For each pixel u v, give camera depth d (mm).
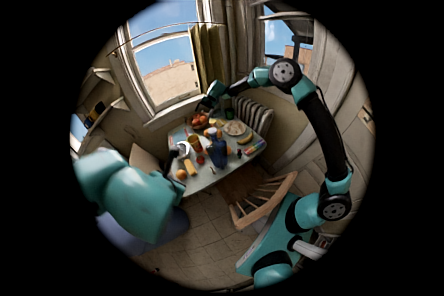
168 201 62
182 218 646
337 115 168
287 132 595
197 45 330
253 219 199
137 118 501
